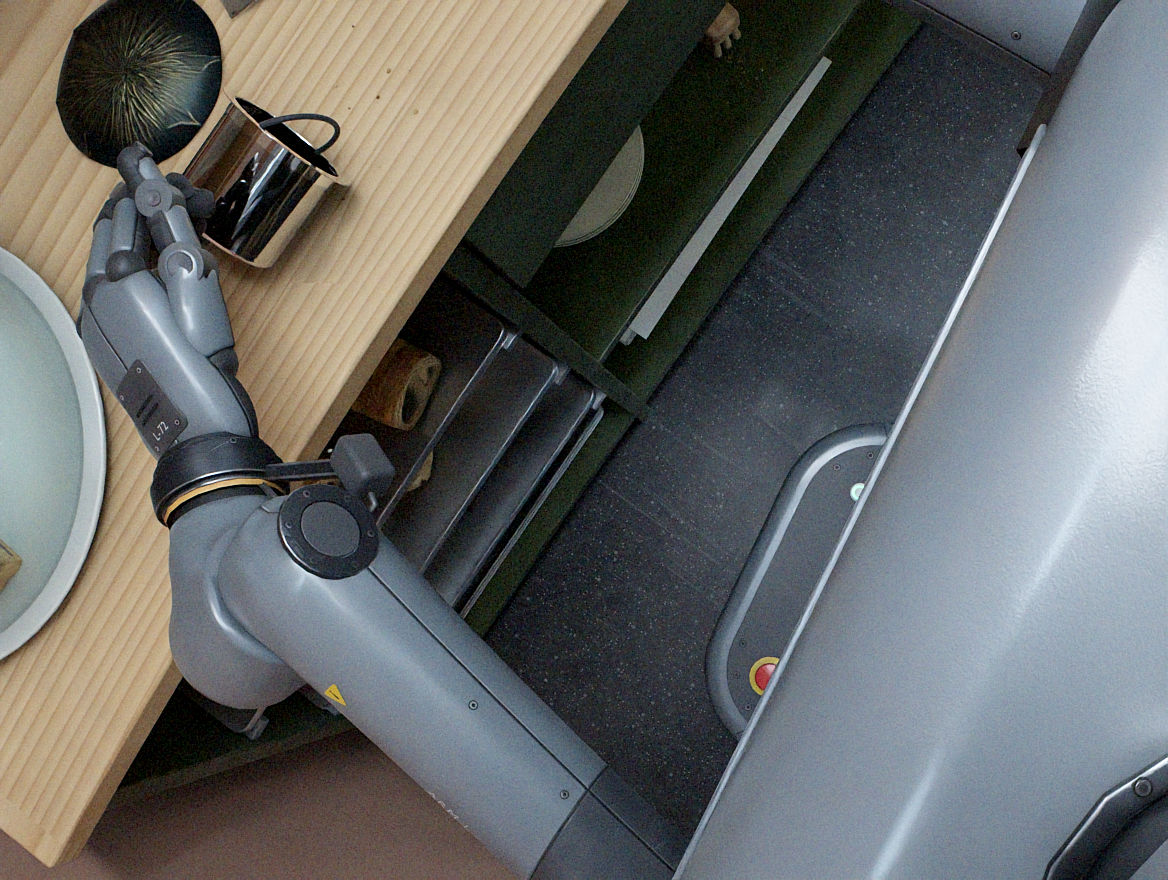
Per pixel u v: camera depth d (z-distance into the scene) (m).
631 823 0.511
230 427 0.520
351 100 0.645
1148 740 0.150
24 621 0.698
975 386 0.156
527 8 0.628
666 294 1.400
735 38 1.119
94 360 0.525
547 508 1.480
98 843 0.982
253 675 0.502
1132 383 0.144
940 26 0.454
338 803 1.366
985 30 0.443
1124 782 0.150
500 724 0.485
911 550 0.158
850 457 1.277
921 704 0.154
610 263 1.167
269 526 0.461
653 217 1.156
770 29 1.117
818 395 1.513
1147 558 0.146
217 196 0.590
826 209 1.478
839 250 1.484
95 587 0.704
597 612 1.584
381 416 0.923
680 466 1.545
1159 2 0.147
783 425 1.524
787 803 0.164
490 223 0.711
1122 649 0.148
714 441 1.535
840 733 0.160
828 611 0.170
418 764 0.486
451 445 1.148
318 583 0.455
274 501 0.475
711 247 1.413
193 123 0.650
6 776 0.729
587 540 1.571
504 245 0.751
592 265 1.169
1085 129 0.152
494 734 0.484
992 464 0.152
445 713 0.476
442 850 1.444
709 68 1.129
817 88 1.372
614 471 1.554
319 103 0.647
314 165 0.645
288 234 0.626
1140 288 0.143
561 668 1.600
